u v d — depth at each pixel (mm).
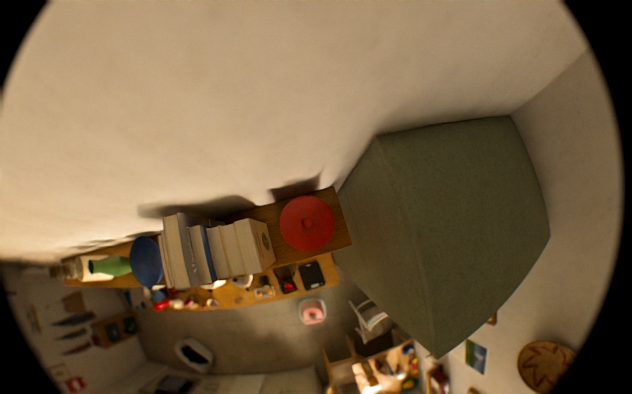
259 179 343
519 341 238
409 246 264
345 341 1882
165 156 174
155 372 1286
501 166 276
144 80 82
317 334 1921
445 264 229
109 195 187
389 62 136
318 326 1954
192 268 303
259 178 338
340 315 1993
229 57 98
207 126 159
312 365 1778
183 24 62
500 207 251
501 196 257
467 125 301
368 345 1849
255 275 1321
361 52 121
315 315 1931
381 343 1847
